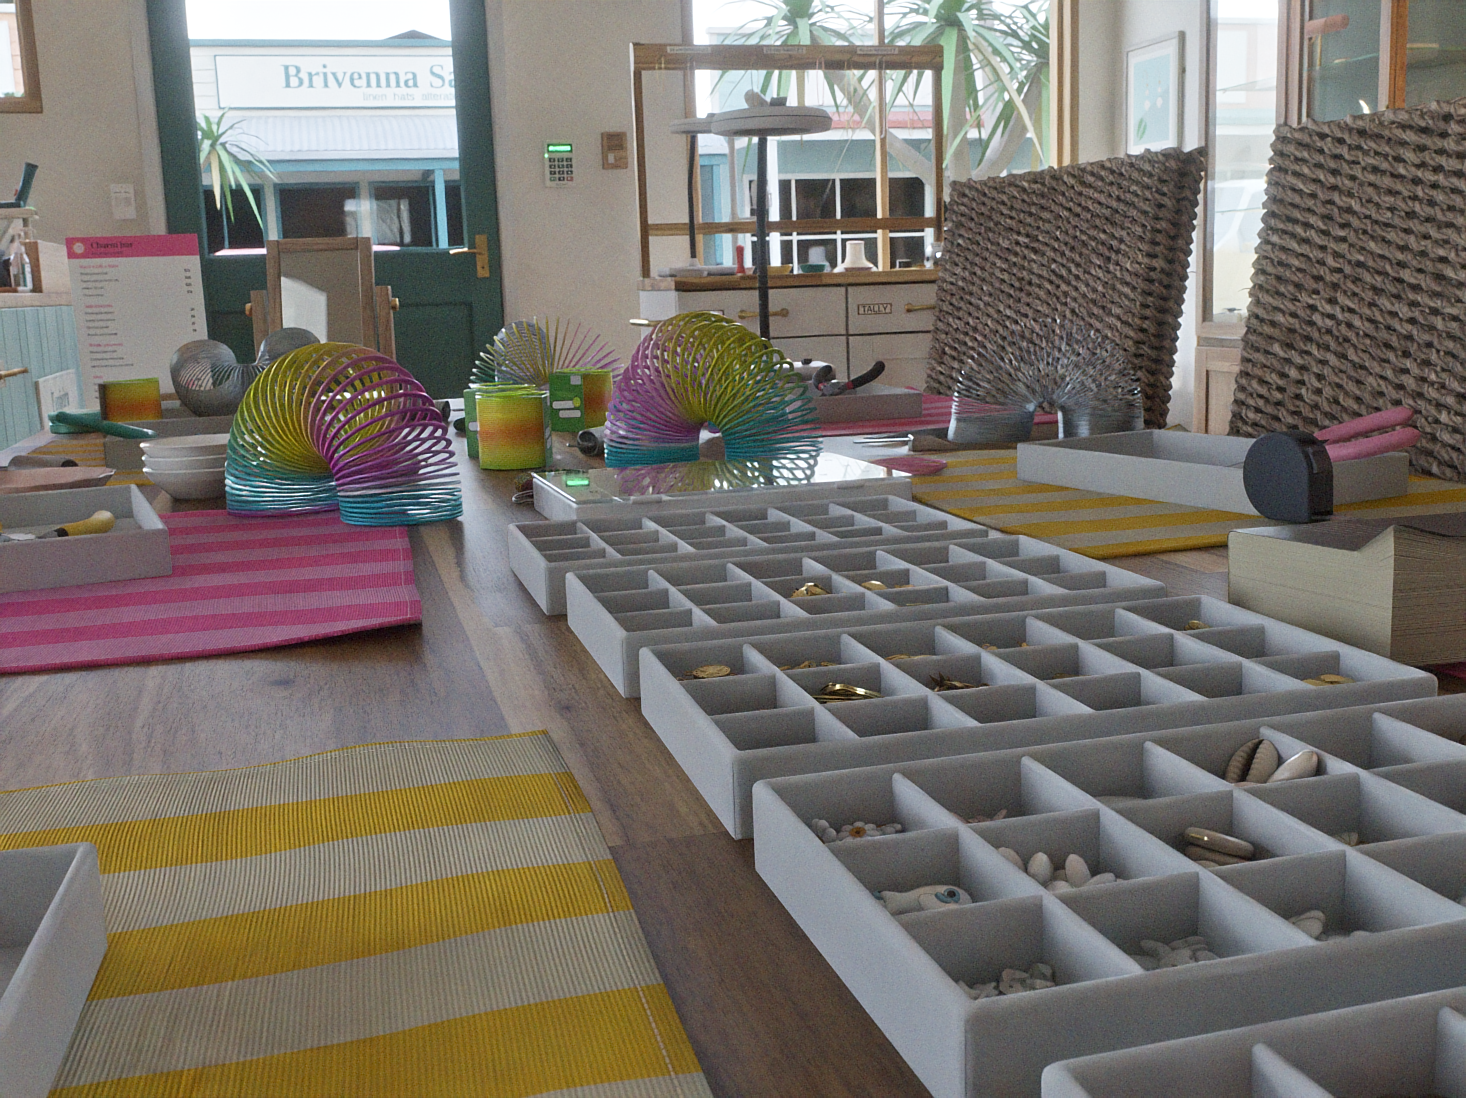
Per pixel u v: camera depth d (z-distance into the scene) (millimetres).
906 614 554
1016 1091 256
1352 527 596
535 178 5521
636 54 3584
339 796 434
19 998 262
